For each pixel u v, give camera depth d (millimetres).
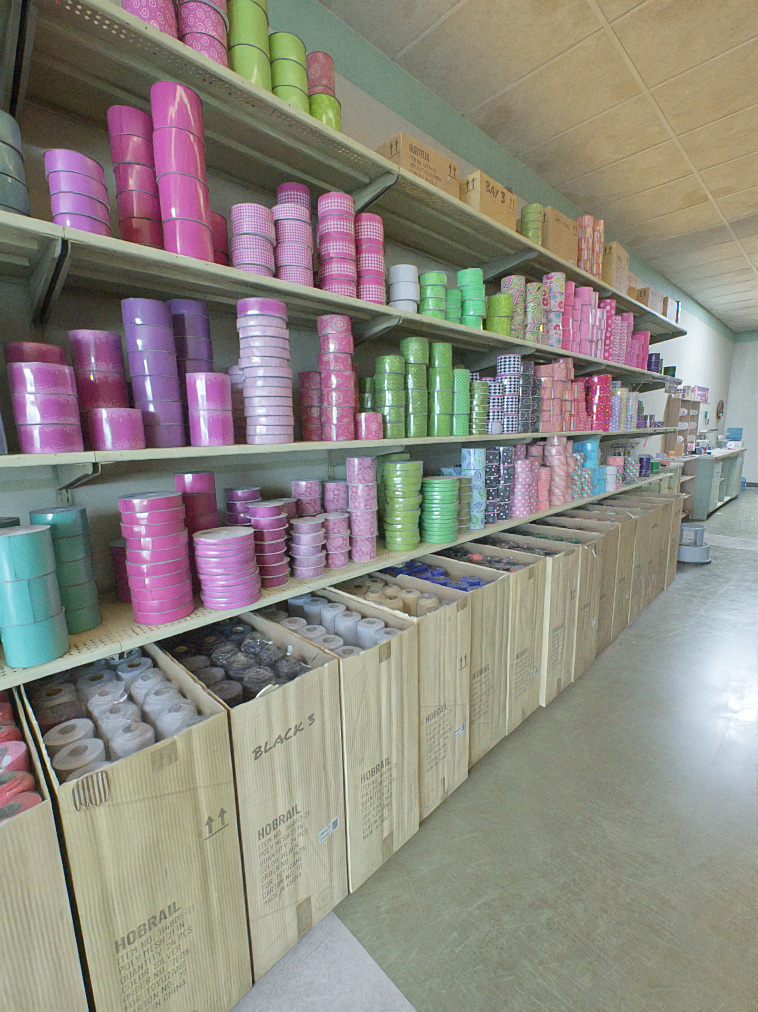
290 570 1701
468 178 2075
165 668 1234
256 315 1334
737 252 4945
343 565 1733
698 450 6601
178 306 1341
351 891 1331
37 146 1263
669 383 4168
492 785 1722
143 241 1218
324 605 1635
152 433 1252
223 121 1351
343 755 1257
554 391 2760
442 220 1985
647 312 3771
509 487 2504
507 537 2550
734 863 1395
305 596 1727
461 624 1598
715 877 1353
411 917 1262
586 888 1330
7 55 1051
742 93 2556
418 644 1439
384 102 2266
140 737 969
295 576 1625
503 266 2470
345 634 1498
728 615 3191
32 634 1020
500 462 2470
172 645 1383
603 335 3064
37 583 1014
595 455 3360
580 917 1252
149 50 1096
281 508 1655
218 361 1692
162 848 899
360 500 1751
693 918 1243
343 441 1568
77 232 977
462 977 1121
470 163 2787
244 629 1475
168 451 1161
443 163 1912
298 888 1187
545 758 1856
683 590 3691
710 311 7525
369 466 1745
